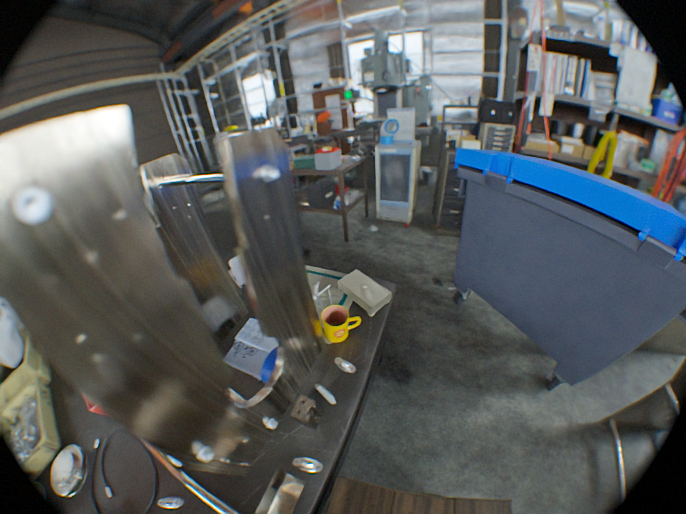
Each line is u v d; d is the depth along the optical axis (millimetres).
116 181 143
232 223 3208
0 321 400
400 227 2463
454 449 743
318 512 438
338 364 597
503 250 903
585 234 523
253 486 350
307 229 2693
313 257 2159
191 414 245
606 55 752
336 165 1967
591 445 520
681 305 237
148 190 423
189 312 236
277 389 449
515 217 786
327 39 3958
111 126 126
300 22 3886
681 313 248
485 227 963
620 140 913
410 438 825
